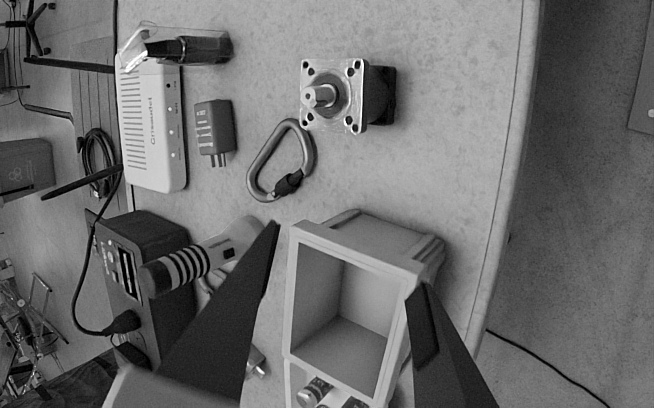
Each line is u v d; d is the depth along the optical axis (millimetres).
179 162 503
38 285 4147
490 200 313
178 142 496
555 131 889
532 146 931
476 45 285
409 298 144
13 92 3110
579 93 832
